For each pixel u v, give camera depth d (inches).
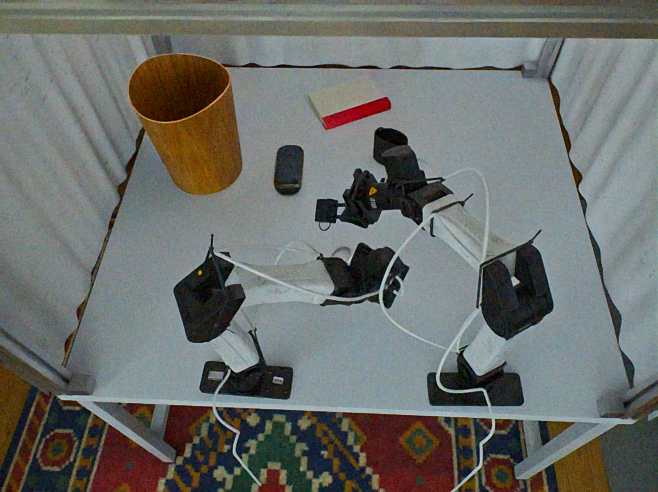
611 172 49.54
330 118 61.94
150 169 59.74
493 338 35.39
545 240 53.12
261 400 44.92
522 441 72.09
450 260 52.11
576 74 58.54
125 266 52.68
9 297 40.19
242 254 53.12
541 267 31.42
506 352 37.05
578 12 13.95
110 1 13.98
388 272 37.29
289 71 68.50
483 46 65.38
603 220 51.18
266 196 57.16
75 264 48.85
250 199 56.98
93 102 52.23
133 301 50.48
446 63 67.66
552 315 48.58
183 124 47.75
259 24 14.34
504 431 72.88
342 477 70.16
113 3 14.42
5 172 38.92
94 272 88.72
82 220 49.99
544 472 69.88
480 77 66.92
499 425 73.34
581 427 49.70
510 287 30.92
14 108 39.83
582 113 57.39
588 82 55.85
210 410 75.55
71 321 48.17
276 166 57.83
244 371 40.66
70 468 71.65
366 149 60.59
